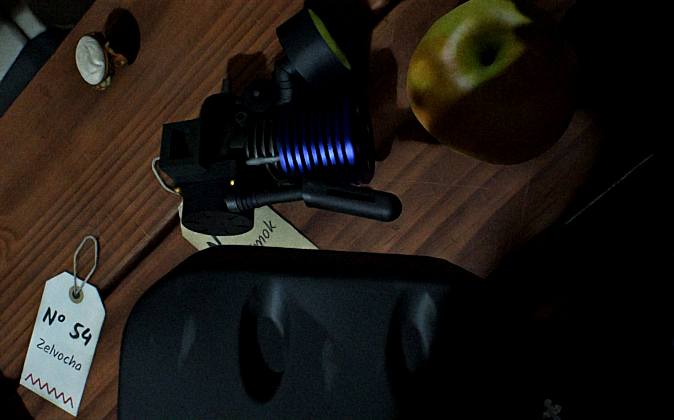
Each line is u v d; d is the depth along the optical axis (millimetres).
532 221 353
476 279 85
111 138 434
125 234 436
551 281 352
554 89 285
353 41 383
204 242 416
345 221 386
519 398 85
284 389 83
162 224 428
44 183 454
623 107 335
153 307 82
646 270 337
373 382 84
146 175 427
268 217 401
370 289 83
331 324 83
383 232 380
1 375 479
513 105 284
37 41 690
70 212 449
